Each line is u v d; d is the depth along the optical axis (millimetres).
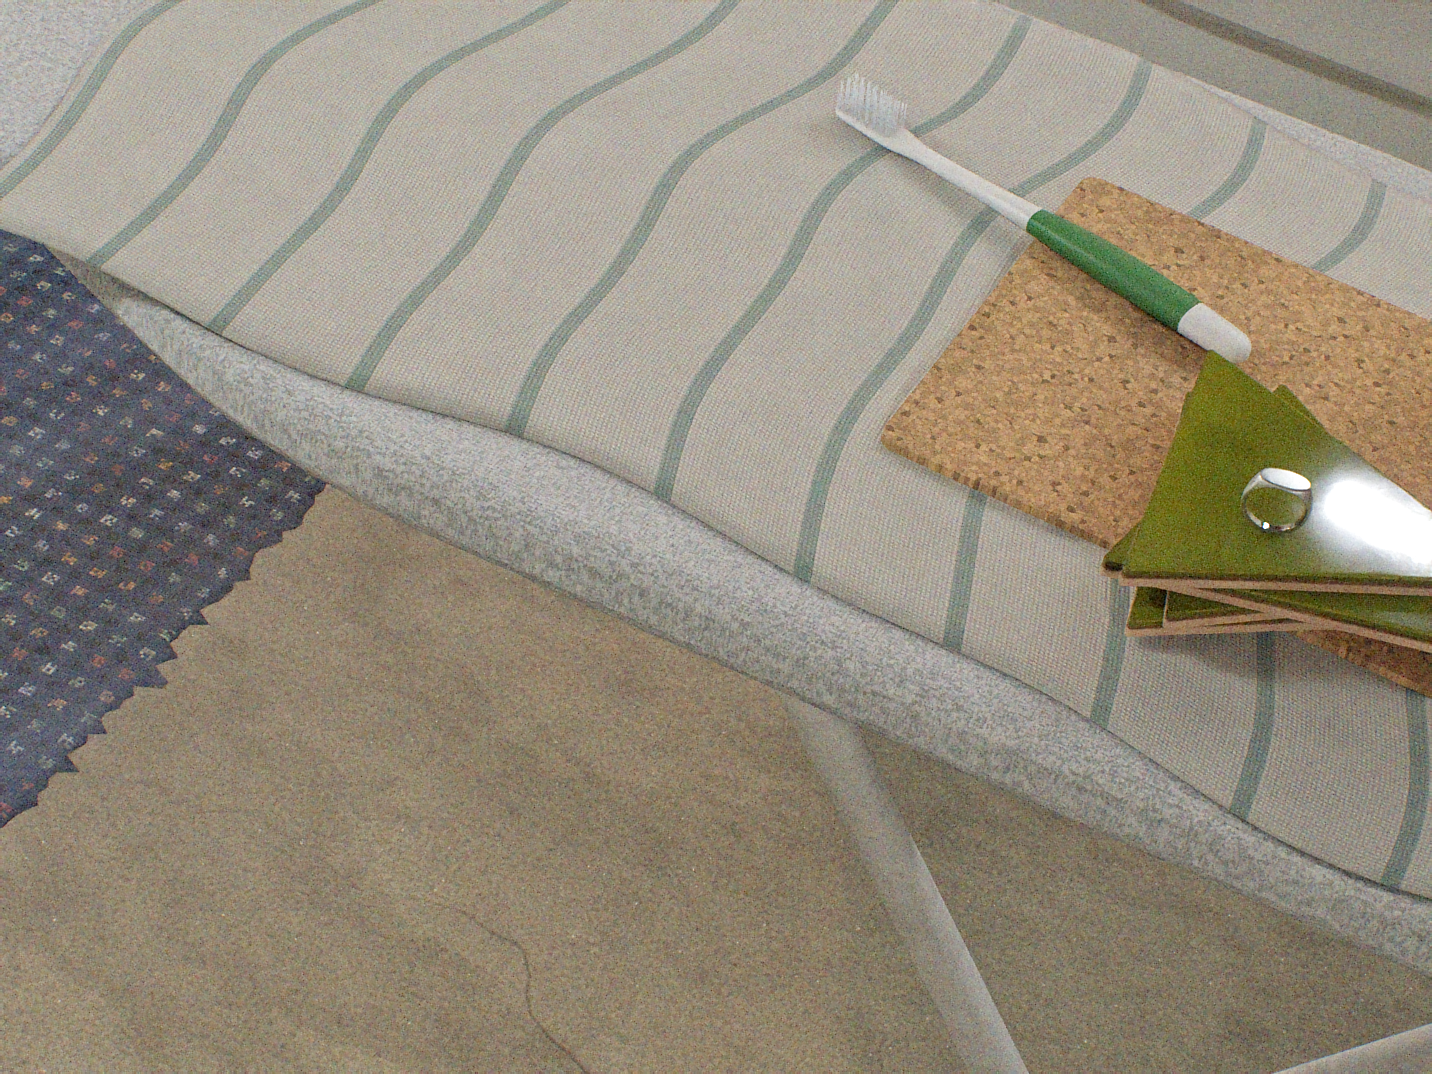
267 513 2158
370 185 982
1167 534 864
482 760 2017
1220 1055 1927
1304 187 1073
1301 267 1029
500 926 1911
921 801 2055
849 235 1005
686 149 1027
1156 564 854
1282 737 855
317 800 1965
